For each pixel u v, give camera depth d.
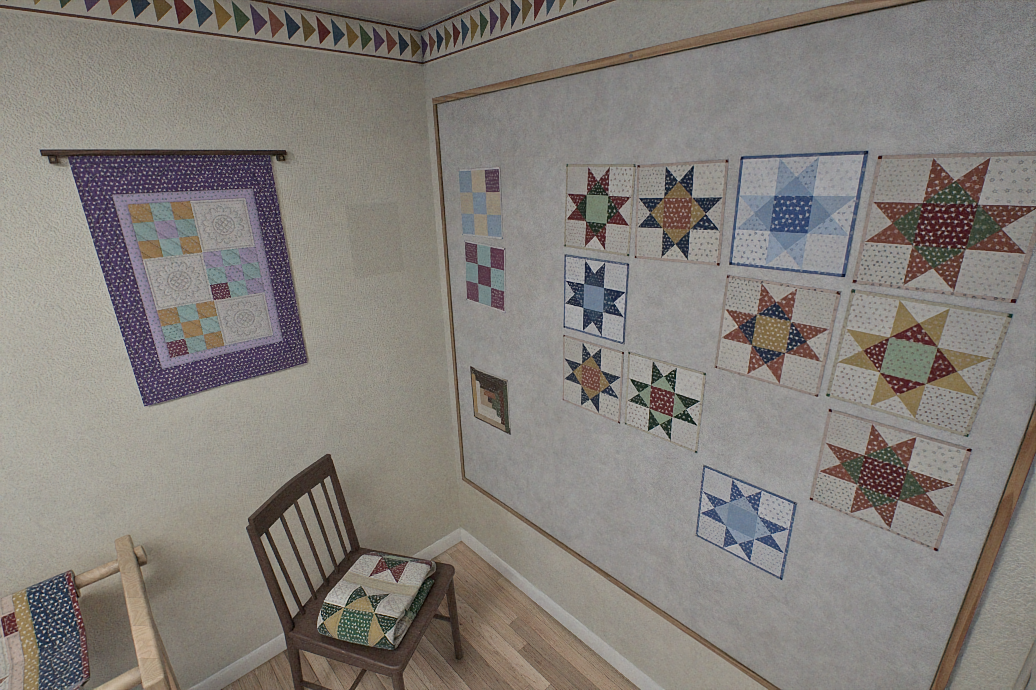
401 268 1.980
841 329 1.011
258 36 1.467
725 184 1.110
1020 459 0.848
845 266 0.977
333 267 1.787
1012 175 0.774
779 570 1.248
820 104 0.941
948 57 0.795
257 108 1.508
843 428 1.054
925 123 0.836
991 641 0.970
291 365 1.748
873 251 0.937
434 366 2.206
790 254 1.047
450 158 1.822
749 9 1.011
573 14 1.319
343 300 1.842
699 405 1.302
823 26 0.907
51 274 1.271
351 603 1.530
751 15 1.011
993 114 0.773
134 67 1.291
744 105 1.041
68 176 1.252
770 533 1.242
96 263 1.329
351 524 1.857
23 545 1.353
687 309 1.261
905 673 1.082
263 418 1.735
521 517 2.058
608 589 1.808
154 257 1.405
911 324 0.921
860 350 0.994
